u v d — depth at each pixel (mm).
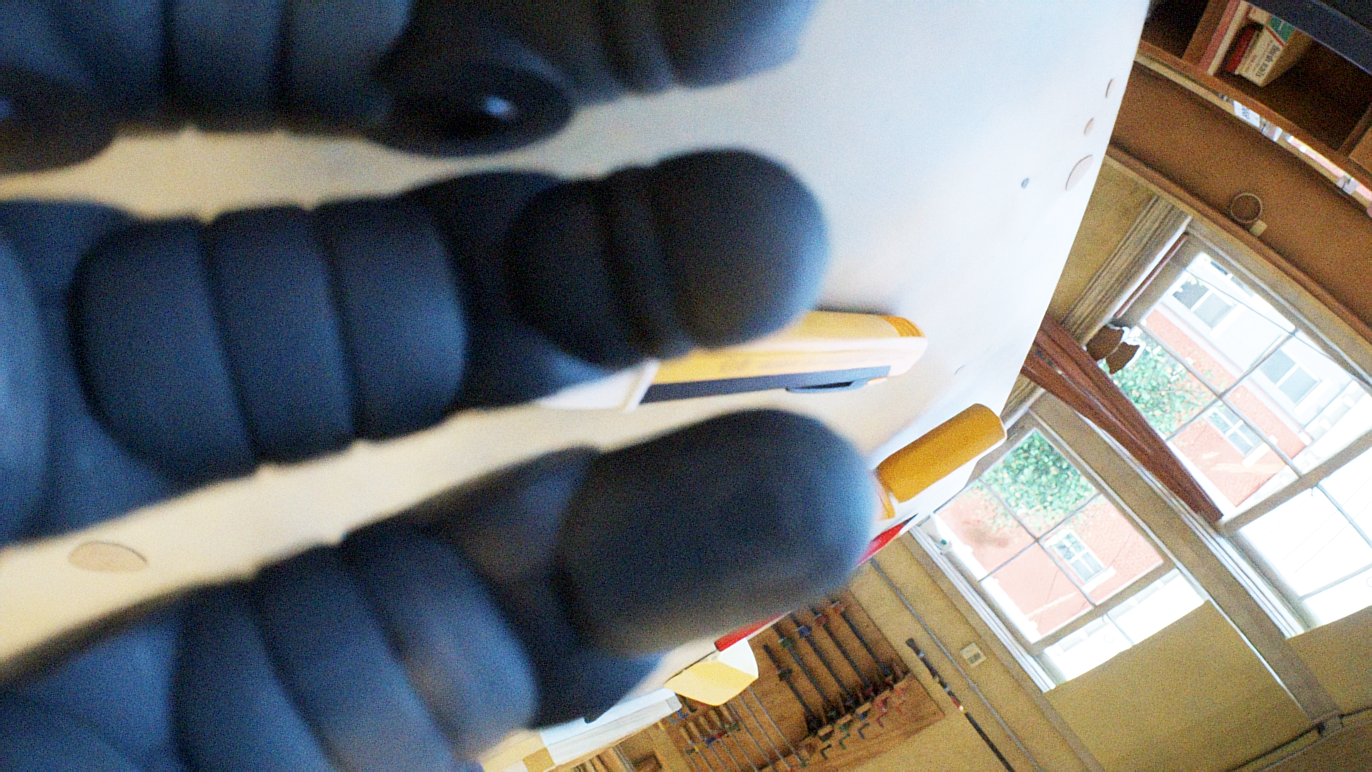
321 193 57
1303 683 1353
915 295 169
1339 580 1298
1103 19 106
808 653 2657
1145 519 1830
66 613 73
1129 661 1829
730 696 742
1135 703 1795
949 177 127
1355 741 1160
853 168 106
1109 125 152
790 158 95
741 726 2688
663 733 2880
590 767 2800
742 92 78
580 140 71
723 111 79
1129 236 1585
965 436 288
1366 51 276
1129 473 1863
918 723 2321
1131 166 1242
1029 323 280
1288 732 1352
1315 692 1311
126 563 75
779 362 116
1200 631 1642
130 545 74
